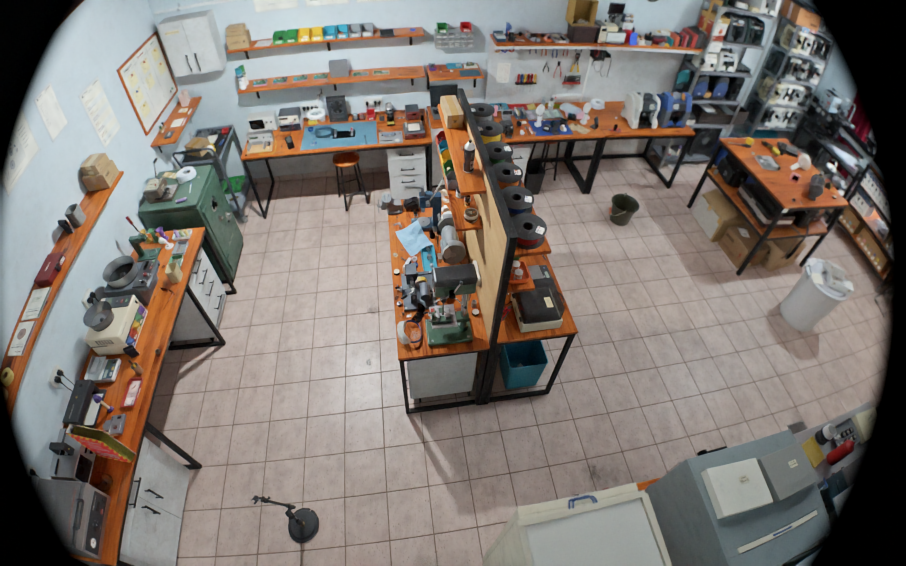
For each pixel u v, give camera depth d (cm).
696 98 455.0
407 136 407.6
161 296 274.9
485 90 449.0
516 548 144.7
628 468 282.5
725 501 147.6
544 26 406.3
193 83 391.5
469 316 268.2
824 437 198.6
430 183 447.1
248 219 448.2
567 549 126.8
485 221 234.5
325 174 497.8
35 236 201.7
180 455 255.1
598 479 277.9
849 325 362.2
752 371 331.5
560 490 273.5
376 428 300.5
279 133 418.8
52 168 217.2
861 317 368.4
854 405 304.4
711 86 451.8
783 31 416.1
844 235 453.3
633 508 135.6
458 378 294.1
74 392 209.9
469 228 241.3
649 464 283.7
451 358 272.0
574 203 472.9
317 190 482.3
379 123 431.8
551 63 434.9
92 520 167.3
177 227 329.5
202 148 364.6
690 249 427.5
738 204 393.1
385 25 385.4
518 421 305.4
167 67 365.8
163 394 311.8
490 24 398.6
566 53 428.4
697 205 453.6
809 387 319.4
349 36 369.4
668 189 495.9
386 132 417.5
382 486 274.4
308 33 375.5
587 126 435.7
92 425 210.0
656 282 396.3
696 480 158.2
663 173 518.1
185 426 295.9
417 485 275.3
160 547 218.1
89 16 241.8
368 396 316.7
